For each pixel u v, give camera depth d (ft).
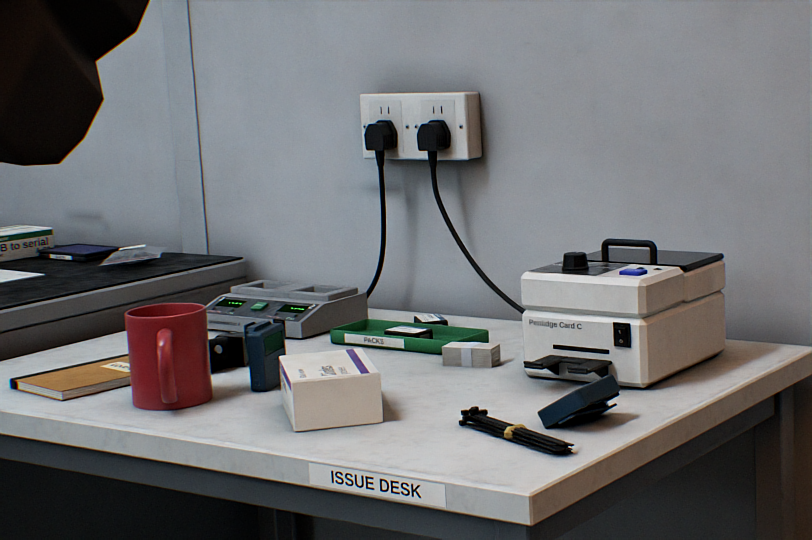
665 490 6.043
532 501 3.896
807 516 5.707
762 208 5.600
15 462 6.041
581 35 5.915
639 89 5.809
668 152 5.782
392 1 6.410
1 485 5.992
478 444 4.373
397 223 6.596
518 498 3.911
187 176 7.269
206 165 7.197
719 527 5.931
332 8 6.601
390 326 6.028
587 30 5.896
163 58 7.239
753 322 5.698
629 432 4.431
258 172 7.014
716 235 5.725
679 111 5.727
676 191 5.791
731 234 5.689
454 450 4.321
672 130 5.757
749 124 5.574
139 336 4.926
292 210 6.933
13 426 5.057
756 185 5.598
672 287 5.020
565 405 4.444
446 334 5.873
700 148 5.703
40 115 0.251
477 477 4.049
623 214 5.940
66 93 0.257
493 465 4.154
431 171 6.214
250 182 7.053
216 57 7.042
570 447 4.299
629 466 4.326
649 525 6.114
